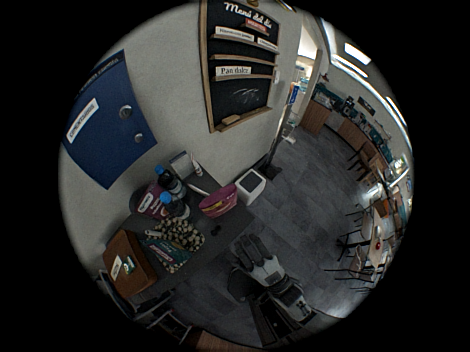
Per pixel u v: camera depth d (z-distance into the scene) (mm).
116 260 168
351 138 2170
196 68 255
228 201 310
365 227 619
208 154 690
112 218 285
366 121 1451
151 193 295
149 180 433
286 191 1451
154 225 386
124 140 157
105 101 58
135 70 104
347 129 2145
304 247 1009
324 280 645
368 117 1278
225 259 972
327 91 2174
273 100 805
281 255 985
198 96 365
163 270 274
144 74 141
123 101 100
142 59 91
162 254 197
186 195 483
